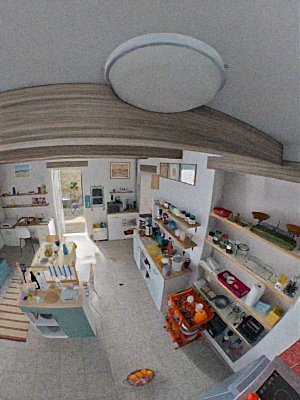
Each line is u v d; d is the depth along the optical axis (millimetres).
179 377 872
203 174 1610
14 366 552
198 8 84
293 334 438
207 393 537
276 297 807
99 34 141
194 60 177
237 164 1134
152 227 3042
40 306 1004
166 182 2532
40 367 702
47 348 1002
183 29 131
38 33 98
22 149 1260
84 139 369
